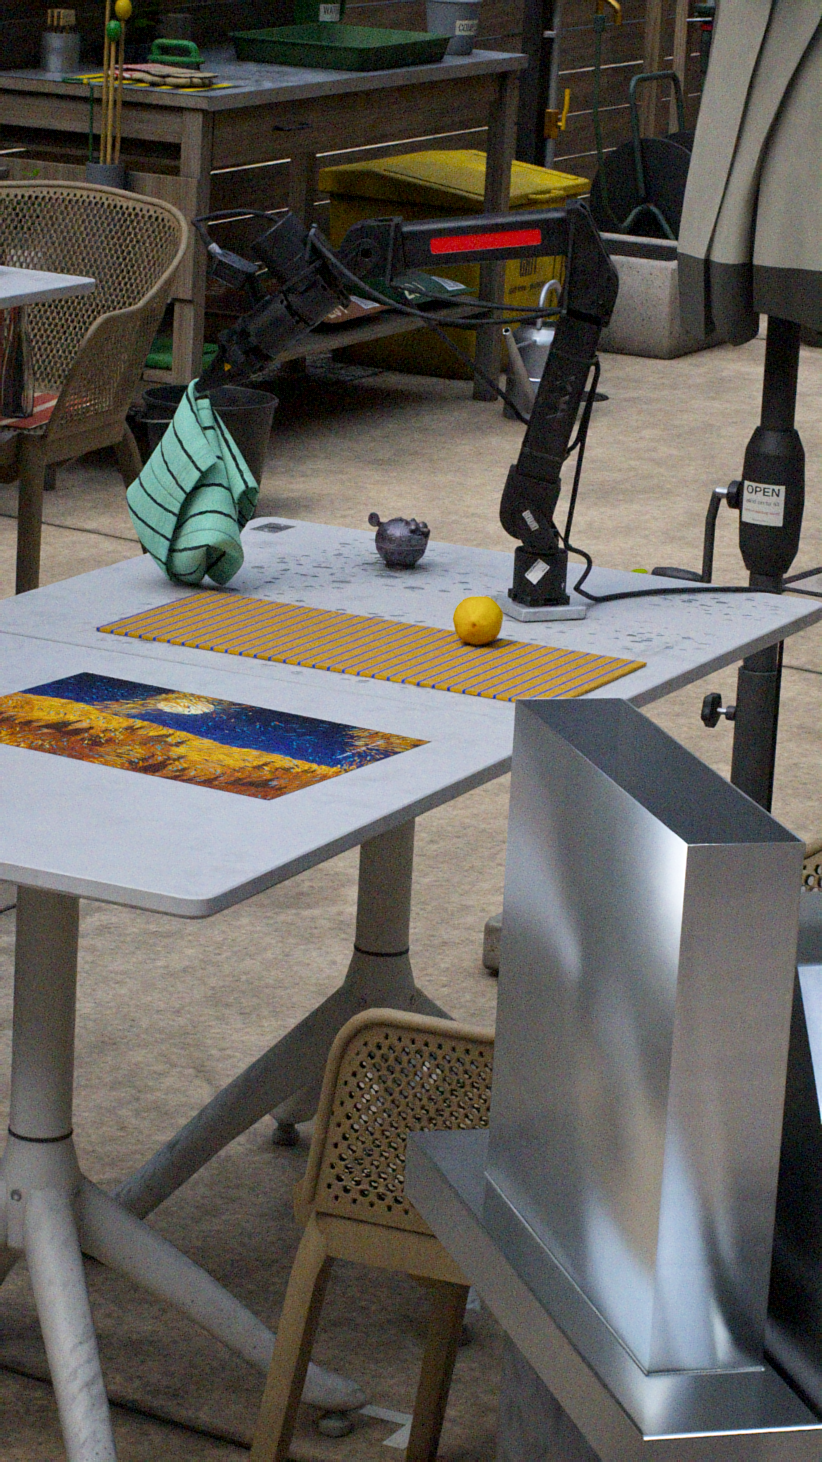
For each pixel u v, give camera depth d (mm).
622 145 12232
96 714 4221
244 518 4833
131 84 9176
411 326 10163
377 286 10290
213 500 4749
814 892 2924
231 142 9197
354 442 9953
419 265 4675
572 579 4978
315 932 6106
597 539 8994
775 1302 2798
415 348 10941
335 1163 3728
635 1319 2704
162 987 5815
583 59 12599
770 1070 2651
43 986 4126
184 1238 4896
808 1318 2739
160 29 9870
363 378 10851
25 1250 4166
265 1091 4827
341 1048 3659
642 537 9042
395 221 4669
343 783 4017
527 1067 2927
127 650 4501
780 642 4994
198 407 4770
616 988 2735
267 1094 4829
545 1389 2912
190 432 4745
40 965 4121
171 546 4800
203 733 4170
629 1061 2711
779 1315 2791
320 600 4792
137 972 5874
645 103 12842
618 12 11527
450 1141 3089
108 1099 5352
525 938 2928
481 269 10551
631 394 10841
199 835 3813
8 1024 5621
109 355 7406
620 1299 2733
